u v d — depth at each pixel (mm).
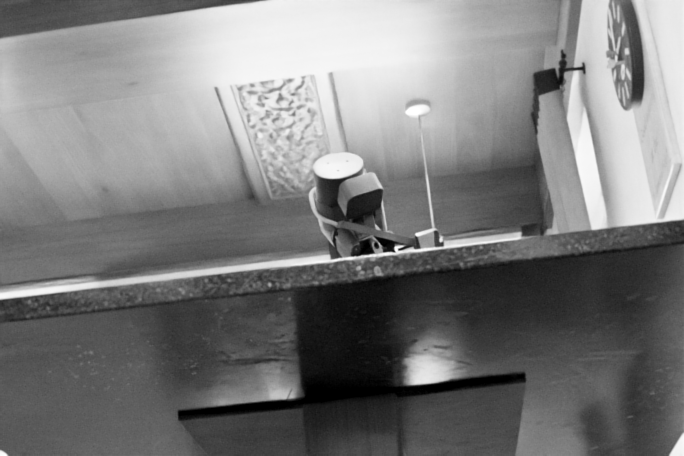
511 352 1187
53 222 5317
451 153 5064
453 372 1228
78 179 4979
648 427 1512
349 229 1515
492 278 1008
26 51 3850
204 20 3796
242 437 1357
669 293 1079
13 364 1098
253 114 4562
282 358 1143
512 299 1056
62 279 5199
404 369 1205
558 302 1073
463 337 1134
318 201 1543
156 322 1032
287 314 1041
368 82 4501
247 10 3769
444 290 1023
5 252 5286
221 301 1001
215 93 4475
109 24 3764
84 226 5300
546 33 4030
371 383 1237
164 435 1347
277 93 4446
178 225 5261
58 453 1383
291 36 3922
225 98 4446
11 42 3796
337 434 1234
